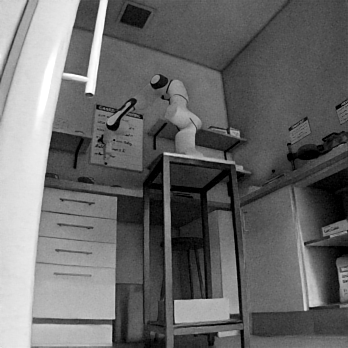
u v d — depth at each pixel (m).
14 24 0.309
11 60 0.304
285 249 1.696
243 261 1.385
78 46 2.842
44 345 1.445
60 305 1.506
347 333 1.296
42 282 1.508
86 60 2.825
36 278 1.501
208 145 3.047
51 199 1.688
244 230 1.996
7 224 0.239
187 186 1.845
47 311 1.465
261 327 1.824
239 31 3.034
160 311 1.439
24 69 0.295
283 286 1.655
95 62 0.387
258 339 1.641
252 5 2.721
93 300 1.592
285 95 2.591
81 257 1.649
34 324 1.465
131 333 1.748
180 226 2.611
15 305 0.219
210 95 3.394
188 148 1.653
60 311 1.494
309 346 1.226
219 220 2.148
